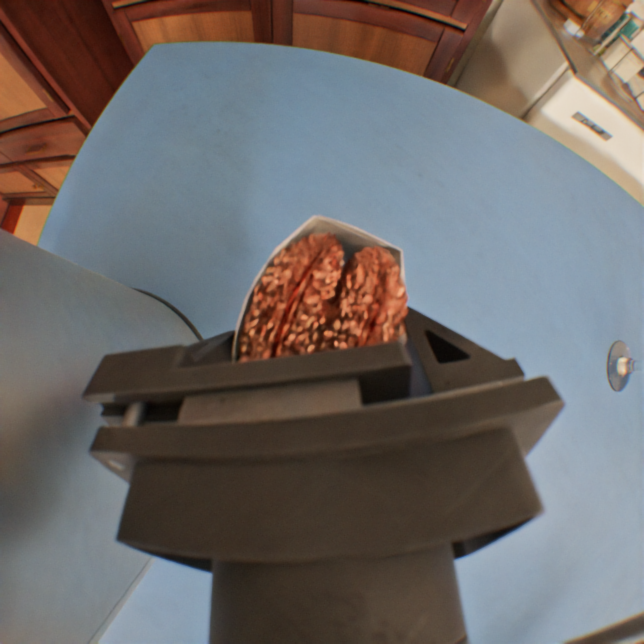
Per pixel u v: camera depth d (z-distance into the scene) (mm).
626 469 298
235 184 295
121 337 132
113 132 292
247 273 286
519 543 274
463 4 328
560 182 336
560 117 371
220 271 284
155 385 66
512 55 440
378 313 108
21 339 64
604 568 276
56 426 67
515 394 50
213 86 309
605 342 314
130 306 168
